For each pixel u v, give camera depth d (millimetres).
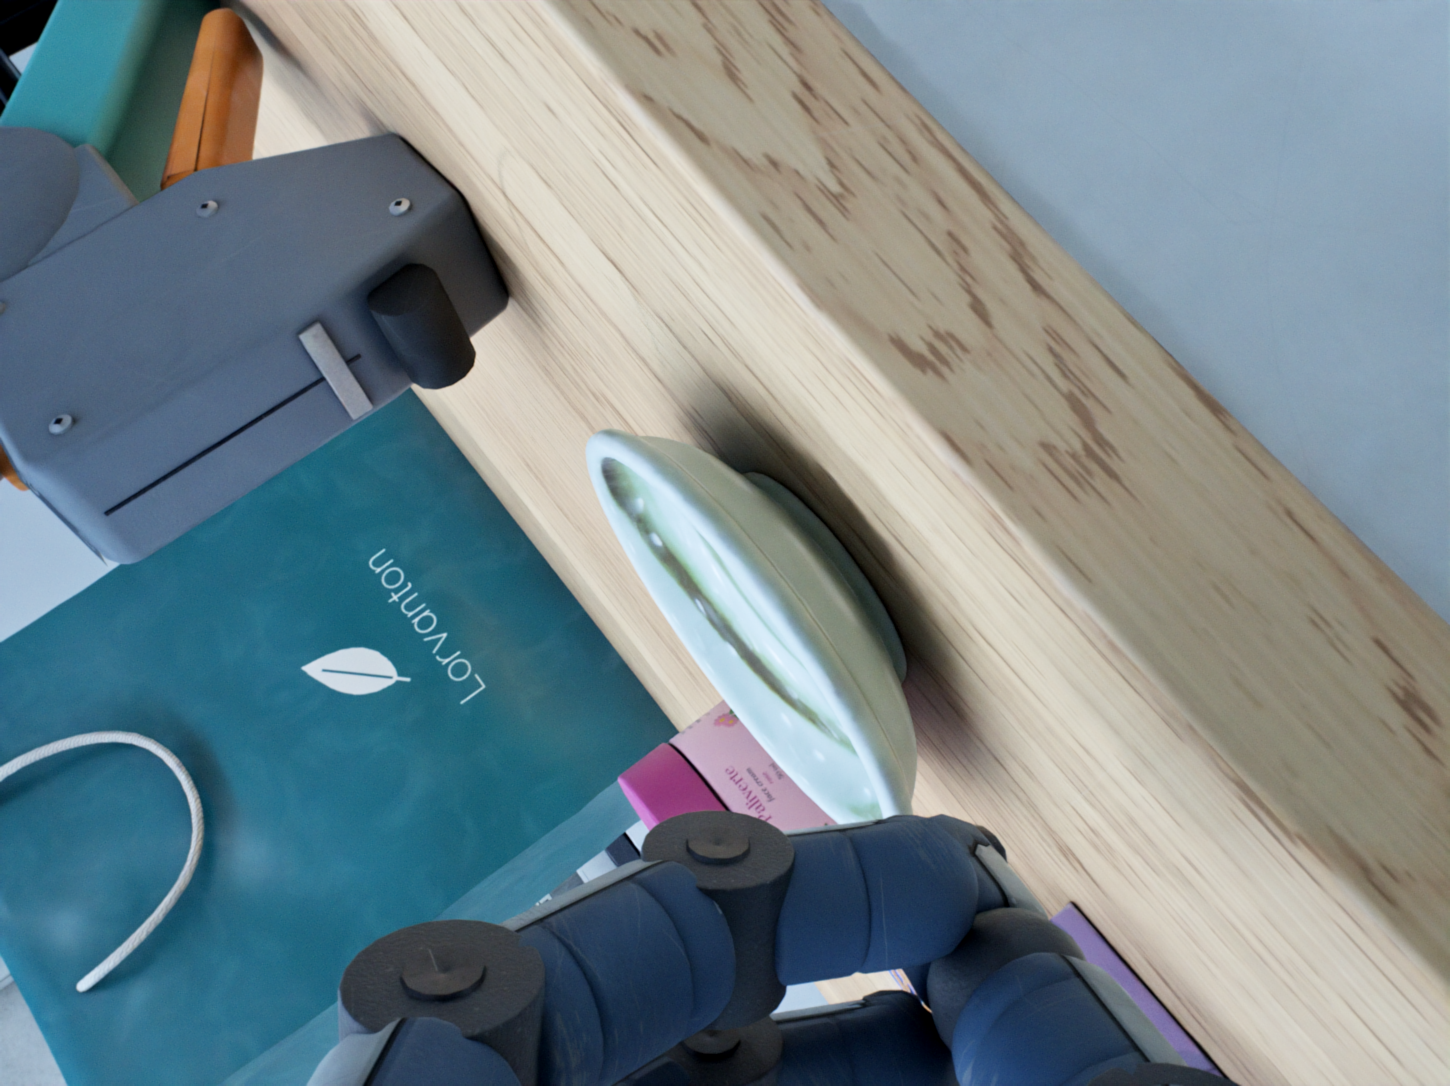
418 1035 112
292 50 410
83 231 357
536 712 643
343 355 331
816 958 142
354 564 678
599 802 642
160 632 669
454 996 118
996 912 154
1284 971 193
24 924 620
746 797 368
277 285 326
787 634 217
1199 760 174
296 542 684
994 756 245
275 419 331
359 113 382
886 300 192
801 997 1534
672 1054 148
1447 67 218
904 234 196
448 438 701
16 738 652
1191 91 218
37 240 357
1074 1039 133
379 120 365
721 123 203
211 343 318
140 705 655
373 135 384
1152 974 245
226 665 661
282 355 322
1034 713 214
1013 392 187
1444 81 217
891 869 145
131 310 332
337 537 684
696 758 377
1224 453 183
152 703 655
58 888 625
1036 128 216
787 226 196
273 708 650
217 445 326
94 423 310
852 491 223
